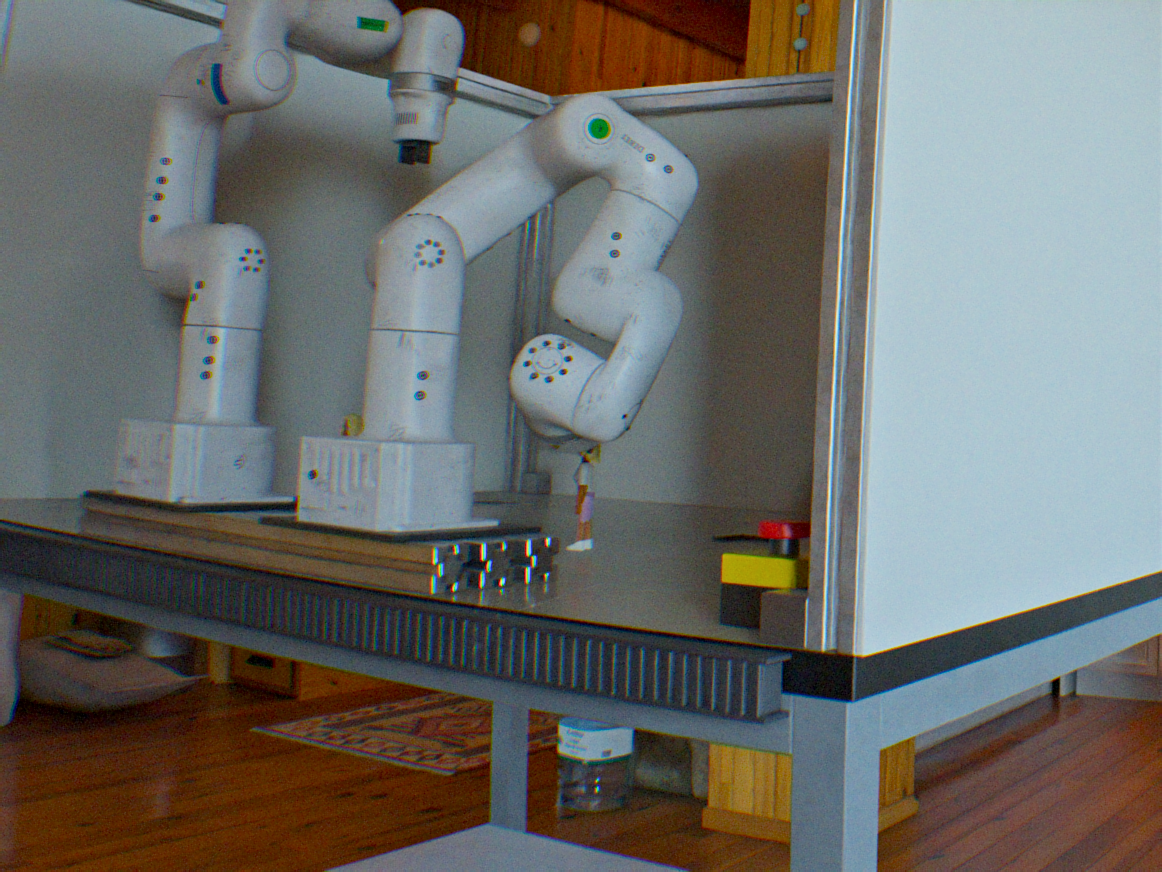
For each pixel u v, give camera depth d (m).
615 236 1.298
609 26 5.457
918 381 0.989
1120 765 3.782
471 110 2.282
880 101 0.962
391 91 1.526
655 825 3.009
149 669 3.500
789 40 3.272
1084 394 1.291
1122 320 1.394
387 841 2.708
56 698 3.339
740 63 6.323
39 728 3.201
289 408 1.914
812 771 0.913
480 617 0.985
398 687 4.229
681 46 5.911
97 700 3.312
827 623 0.918
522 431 2.323
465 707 4.016
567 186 1.383
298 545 1.132
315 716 3.697
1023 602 1.147
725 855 2.832
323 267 1.983
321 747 3.392
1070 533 1.248
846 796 0.903
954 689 1.057
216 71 1.312
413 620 1.008
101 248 1.636
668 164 1.334
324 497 1.110
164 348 1.721
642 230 1.309
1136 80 1.456
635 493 2.266
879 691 0.931
